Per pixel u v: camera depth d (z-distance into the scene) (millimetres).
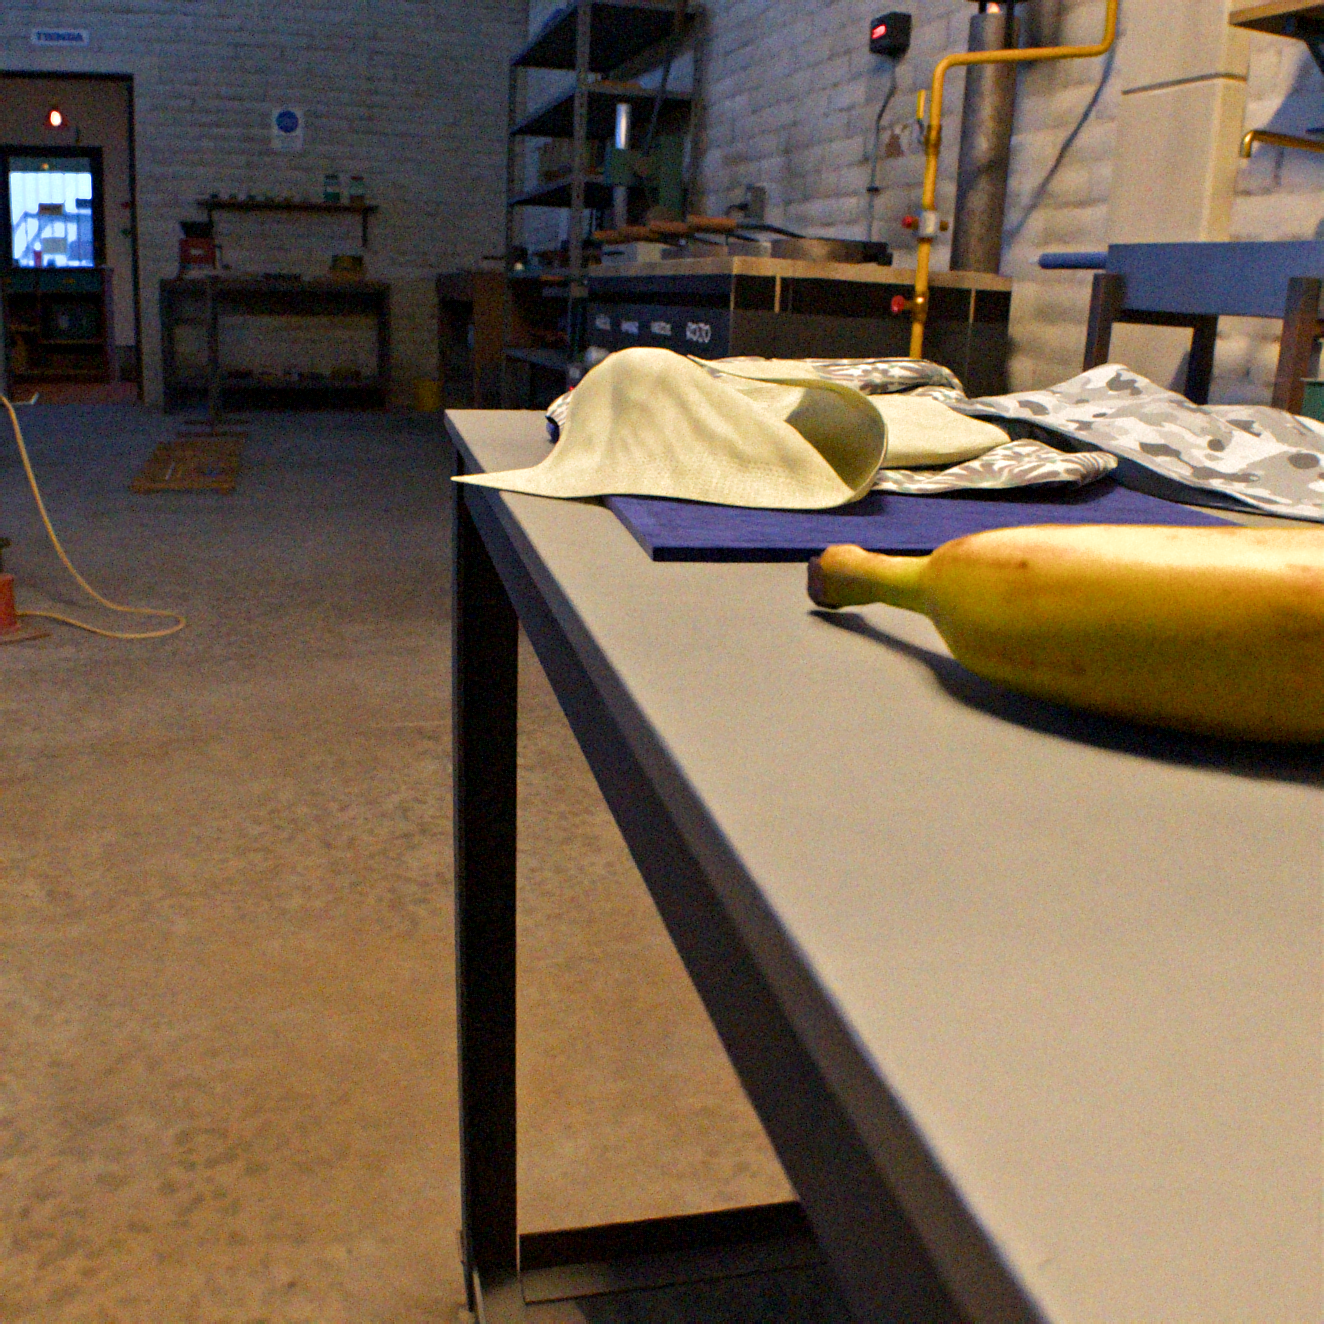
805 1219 927
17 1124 1106
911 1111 105
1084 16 2503
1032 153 2723
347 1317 919
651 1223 894
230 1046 1258
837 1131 143
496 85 7939
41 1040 1240
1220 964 130
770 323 2539
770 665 233
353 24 7577
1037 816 168
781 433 398
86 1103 1147
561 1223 1037
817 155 3807
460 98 7903
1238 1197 94
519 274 5794
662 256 3464
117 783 1908
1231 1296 83
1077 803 173
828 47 3691
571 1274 878
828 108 3724
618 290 3295
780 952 137
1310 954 132
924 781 179
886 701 215
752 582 301
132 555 3511
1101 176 2497
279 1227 1009
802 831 160
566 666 334
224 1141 1111
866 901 142
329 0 7490
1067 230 2621
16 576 3210
